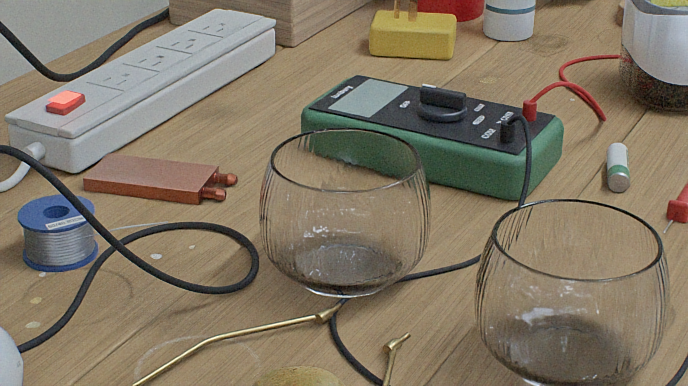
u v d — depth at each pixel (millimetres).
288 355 629
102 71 889
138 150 850
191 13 1068
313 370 539
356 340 642
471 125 809
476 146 783
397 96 853
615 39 1058
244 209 772
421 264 712
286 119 899
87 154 812
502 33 1046
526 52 1027
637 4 907
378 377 608
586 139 870
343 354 628
